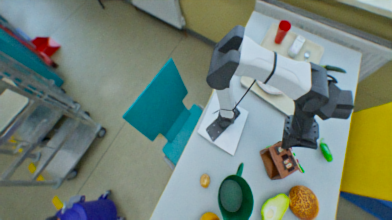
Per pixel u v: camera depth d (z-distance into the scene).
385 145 0.598
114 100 1.721
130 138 1.542
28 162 1.541
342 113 0.362
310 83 0.322
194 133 0.740
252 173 0.655
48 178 1.466
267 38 0.907
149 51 1.941
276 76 0.329
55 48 2.065
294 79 0.322
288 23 0.818
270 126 0.721
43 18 2.369
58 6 2.449
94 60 1.965
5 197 1.436
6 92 0.994
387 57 0.864
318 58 0.818
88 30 2.182
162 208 0.636
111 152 1.506
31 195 1.422
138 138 1.535
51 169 1.340
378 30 0.881
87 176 1.442
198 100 1.632
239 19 1.383
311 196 0.552
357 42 0.897
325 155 0.616
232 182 0.647
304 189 0.569
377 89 1.112
